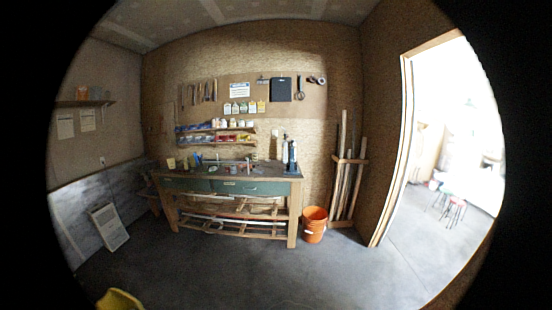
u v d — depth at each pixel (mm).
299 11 1047
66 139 494
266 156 1740
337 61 1337
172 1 608
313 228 1386
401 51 668
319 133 1618
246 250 1368
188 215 1561
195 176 1198
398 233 1370
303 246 1426
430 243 1018
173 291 753
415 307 457
